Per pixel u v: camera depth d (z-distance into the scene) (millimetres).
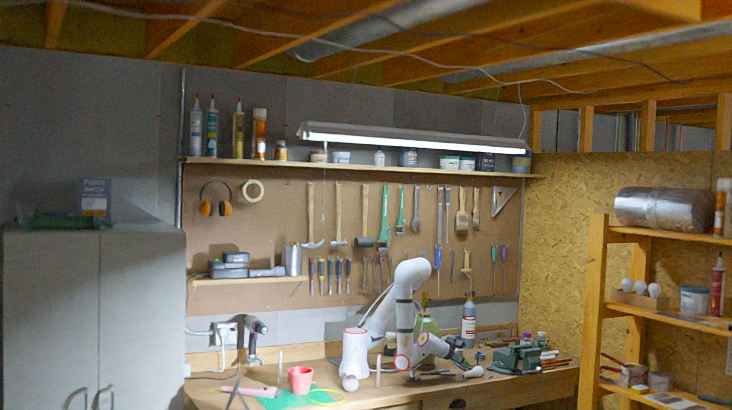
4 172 2535
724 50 2123
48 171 2615
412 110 3463
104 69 2698
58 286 2275
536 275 3788
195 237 2910
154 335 2452
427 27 2276
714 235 2537
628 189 2941
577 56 2432
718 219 2516
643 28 1945
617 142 4272
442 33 2045
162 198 2849
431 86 3547
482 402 3026
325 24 2079
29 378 2243
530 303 3828
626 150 4321
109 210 2649
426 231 3523
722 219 2503
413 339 2883
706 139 4762
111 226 2487
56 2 1852
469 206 3657
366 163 3344
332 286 3261
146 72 2783
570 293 3550
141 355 2432
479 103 3682
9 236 2188
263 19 2613
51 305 2267
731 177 2733
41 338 2256
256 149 2915
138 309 2418
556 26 2270
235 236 2998
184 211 2875
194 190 2892
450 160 3402
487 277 3753
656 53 2360
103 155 2717
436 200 3543
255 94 3031
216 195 2943
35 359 2249
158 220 2846
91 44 2677
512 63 2723
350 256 3301
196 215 2903
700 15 1768
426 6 1871
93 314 2339
